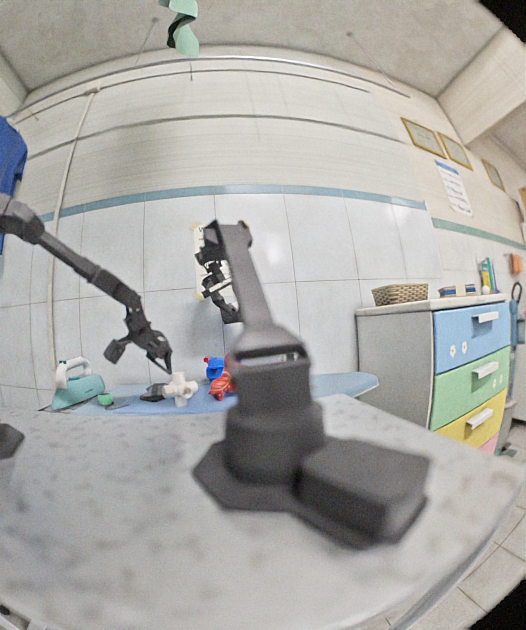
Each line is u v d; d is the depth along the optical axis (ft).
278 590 0.290
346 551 0.375
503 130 3.346
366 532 0.390
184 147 3.259
